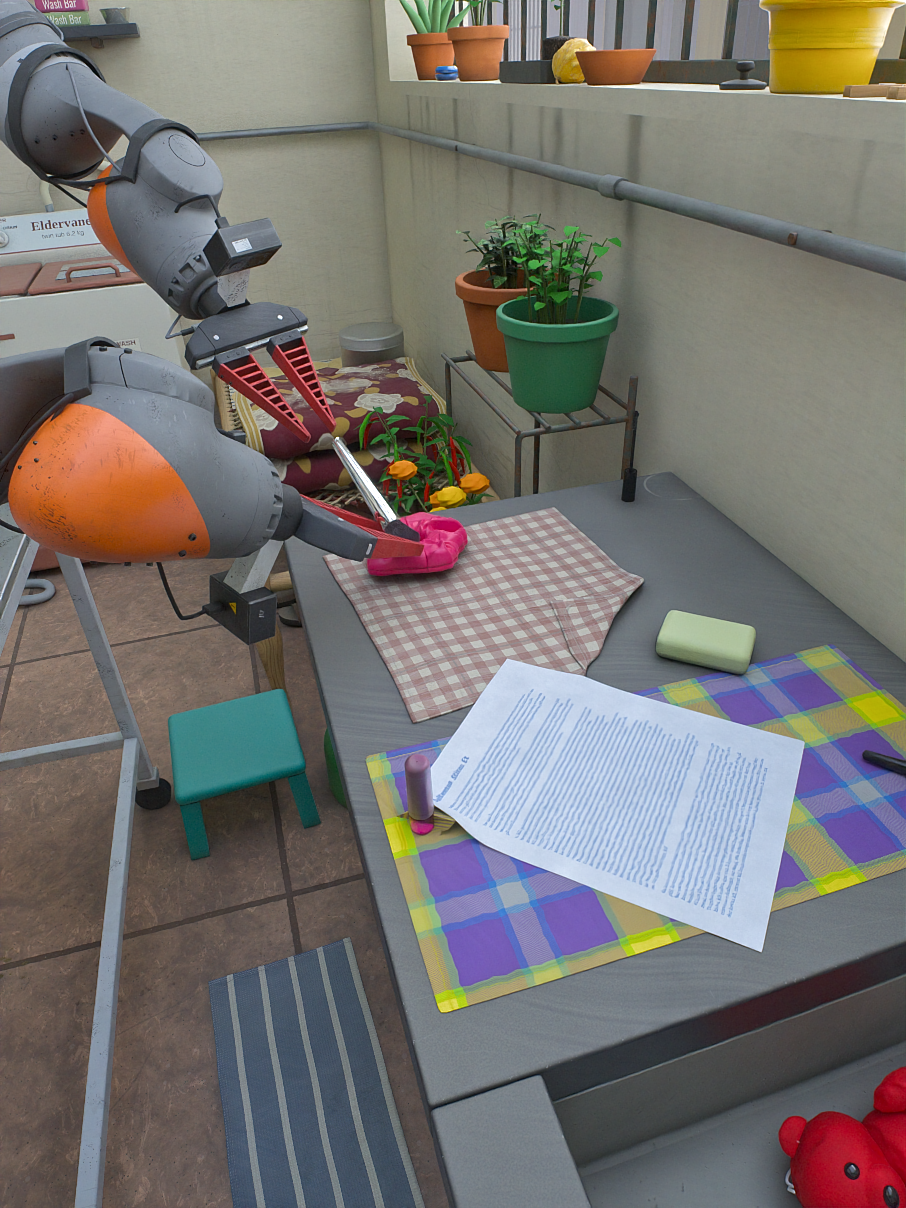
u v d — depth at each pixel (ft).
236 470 2.085
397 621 2.774
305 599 2.916
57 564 7.659
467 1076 1.529
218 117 7.406
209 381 8.710
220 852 4.966
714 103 2.873
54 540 1.818
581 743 2.253
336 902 4.642
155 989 4.227
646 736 2.268
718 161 2.922
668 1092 1.787
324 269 8.423
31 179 7.241
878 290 2.331
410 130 6.406
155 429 1.852
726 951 1.722
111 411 1.823
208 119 7.392
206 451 1.961
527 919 1.805
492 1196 1.359
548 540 3.193
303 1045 3.935
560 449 4.944
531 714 2.363
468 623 2.752
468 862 1.940
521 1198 1.354
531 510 3.414
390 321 8.923
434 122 6.082
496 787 2.131
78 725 5.975
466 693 2.448
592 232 3.985
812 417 2.717
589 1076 1.612
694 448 3.476
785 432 2.870
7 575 3.154
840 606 2.765
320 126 7.581
